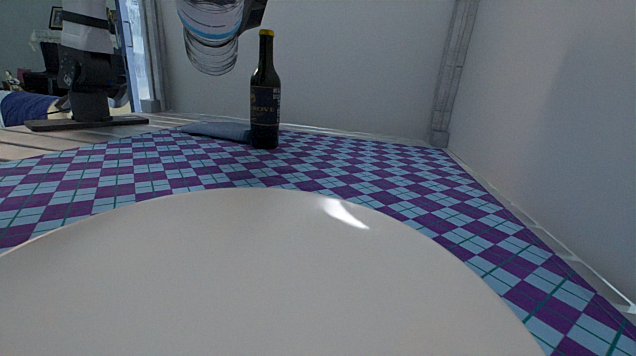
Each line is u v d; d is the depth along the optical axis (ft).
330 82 2.380
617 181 0.686
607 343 0.498
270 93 1.500
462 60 2.012
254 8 1.076
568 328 0.524
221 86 2.598
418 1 2.059
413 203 1.034
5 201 0.803
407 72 2.230
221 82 2.585
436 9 2.052
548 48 1.042
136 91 5.512
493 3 1.631
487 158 1.413
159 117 2.366
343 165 1.435
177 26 2.500
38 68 13.533
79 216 0.758
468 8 1.928
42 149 1.325
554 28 1.023
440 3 2.035
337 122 2.480
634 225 0.629
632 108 0.674
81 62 1.616
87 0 1.545
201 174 1.142
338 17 2.205
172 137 1.710
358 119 2.433
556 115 0.943
